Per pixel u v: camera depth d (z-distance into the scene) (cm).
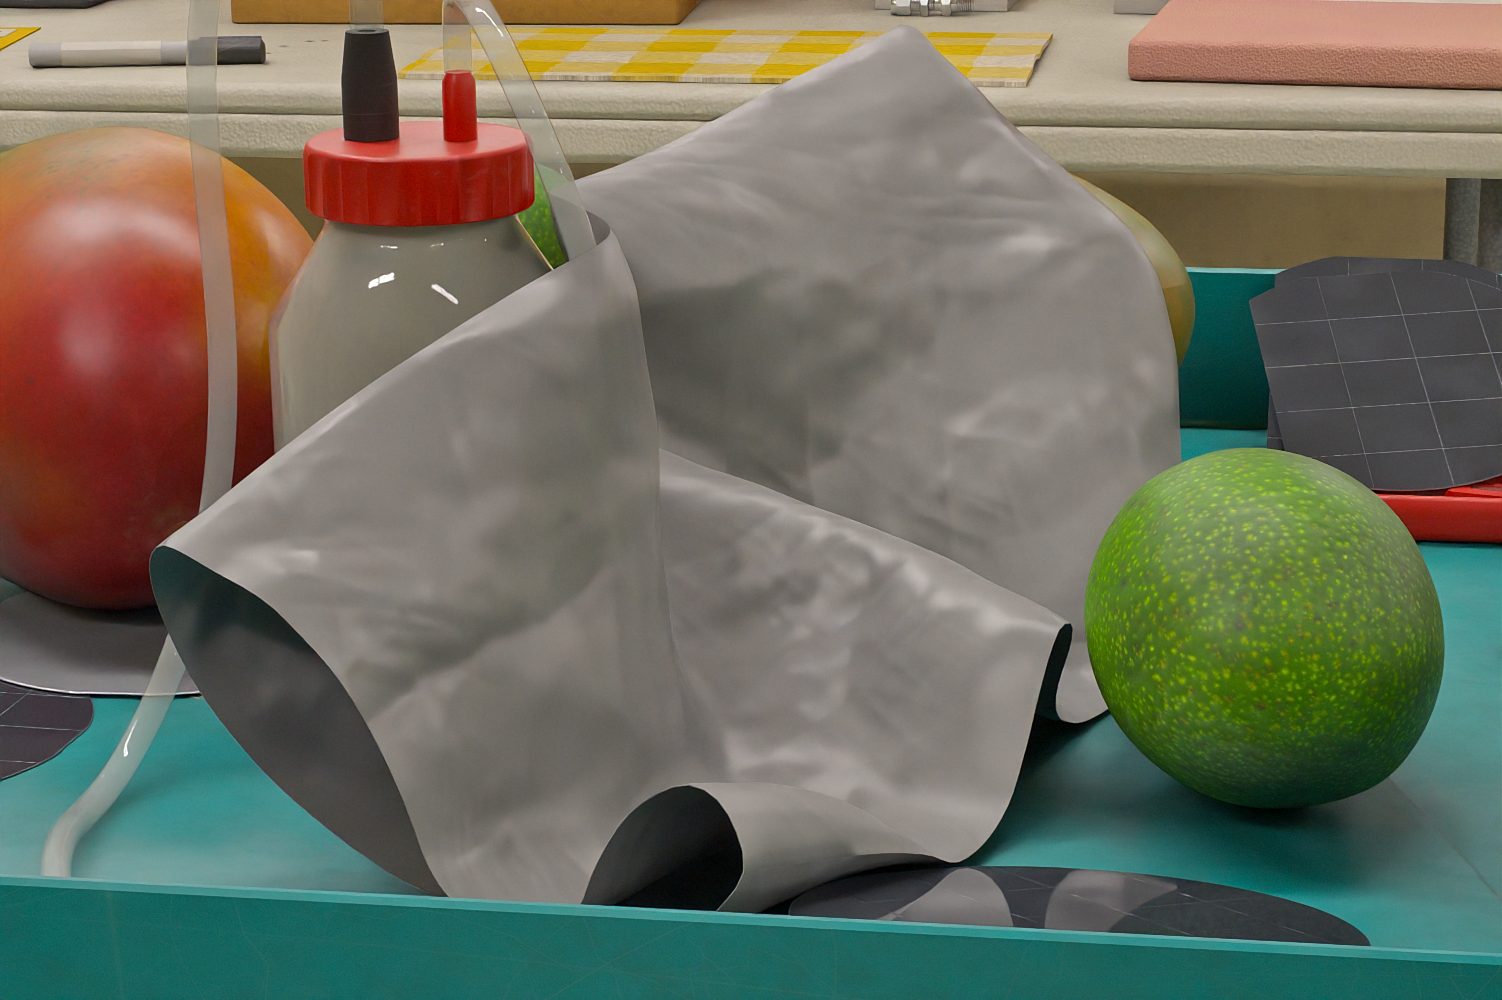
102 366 73.3
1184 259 262.9
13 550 75.7
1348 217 259.9
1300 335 89.8
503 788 60.8
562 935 49.8
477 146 68.2
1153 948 48.3
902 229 75.9
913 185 76.4
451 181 67.2
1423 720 63.2
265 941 50.6
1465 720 70.4
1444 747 68.8
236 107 196.7
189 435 73.6
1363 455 85.5
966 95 78.7
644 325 71.2
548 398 63.0
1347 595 61.7
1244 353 93.3
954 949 48.8
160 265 74.1
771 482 72.9
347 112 68.8
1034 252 76.4
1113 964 48.5
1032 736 69.7
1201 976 48.3
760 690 67.3
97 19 224.1
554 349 63.3
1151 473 74.6
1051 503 73.8
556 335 63.5
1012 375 75.2
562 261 78.2
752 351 72.6
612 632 63.4
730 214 72.8
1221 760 62.4
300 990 50.8
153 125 197.8
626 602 63.8
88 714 71.6
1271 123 187.3
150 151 77.1
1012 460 74.2
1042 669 64.6
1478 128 185.5
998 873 61.7
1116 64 199.4
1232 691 61.5
